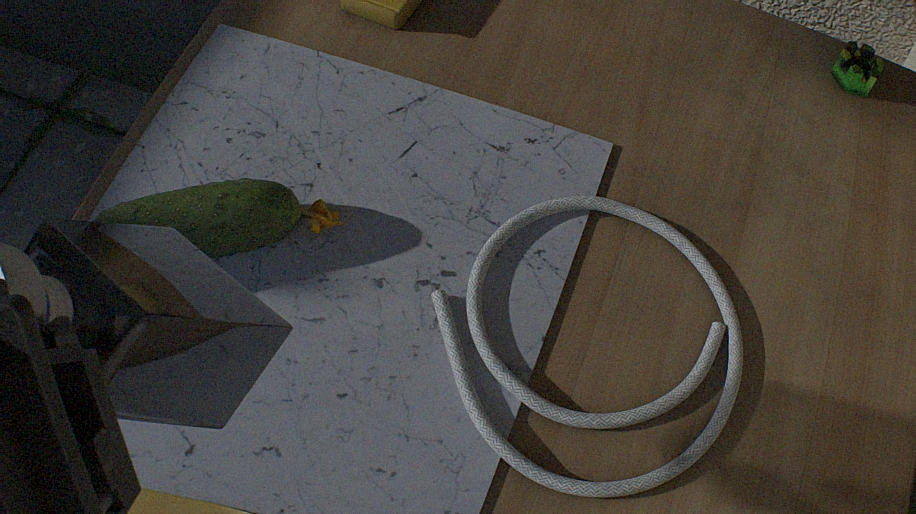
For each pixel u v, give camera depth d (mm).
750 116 656
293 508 491
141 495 482
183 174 597
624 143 635
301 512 491
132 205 528
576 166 618
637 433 529
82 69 1613
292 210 555
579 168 618
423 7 690
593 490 501
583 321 564
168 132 614
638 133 640
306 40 667
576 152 624
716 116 653
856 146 650
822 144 648
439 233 586
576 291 575
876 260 600
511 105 645
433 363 541
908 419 540
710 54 684
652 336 562
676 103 657
